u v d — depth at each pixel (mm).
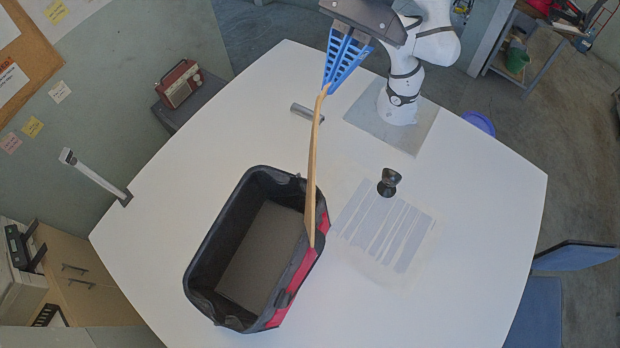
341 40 274
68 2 590
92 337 451
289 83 1033
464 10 2373
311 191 326
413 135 875
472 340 551
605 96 2153
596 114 1984
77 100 843
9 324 505
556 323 783
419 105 930
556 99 2085
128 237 746
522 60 1827
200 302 473
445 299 620
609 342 925
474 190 772
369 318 617
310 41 2501
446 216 738
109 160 1155
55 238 897
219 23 2846
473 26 1807
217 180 836
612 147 1747
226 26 2787
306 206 439
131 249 726
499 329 552
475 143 861
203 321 623
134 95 1108
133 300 644
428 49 595
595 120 1938
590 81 2291
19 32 485
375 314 621
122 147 1198
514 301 584
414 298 632
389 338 585
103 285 990
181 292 663
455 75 2217
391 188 774
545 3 1335
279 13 2852
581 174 1628
